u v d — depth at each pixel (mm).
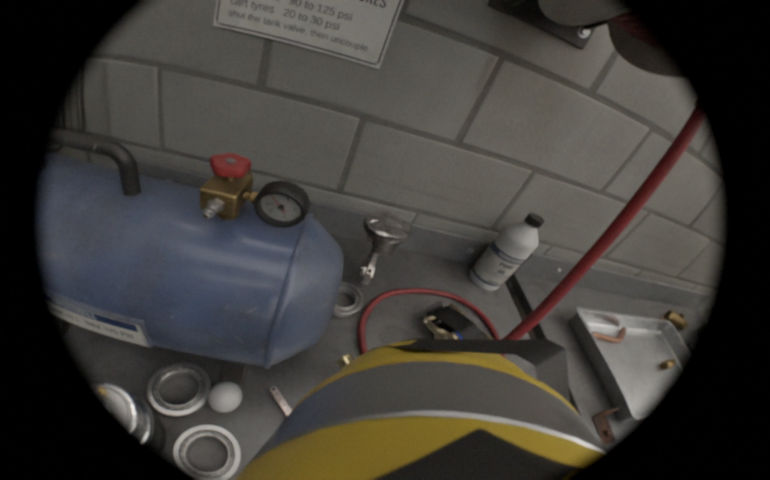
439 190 683
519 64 510
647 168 642
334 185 672
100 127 566
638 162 633
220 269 283
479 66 513
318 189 680
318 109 564
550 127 585
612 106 553
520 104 556
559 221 745
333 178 661
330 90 541
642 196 230
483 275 714
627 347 695
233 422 346
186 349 303
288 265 304
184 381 367
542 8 331
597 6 232
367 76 525
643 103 543
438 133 596
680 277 916
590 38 471
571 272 280
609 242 255
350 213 694
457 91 543
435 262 767
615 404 518
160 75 510
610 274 849
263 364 320
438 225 750
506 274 692
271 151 618
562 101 550
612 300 875
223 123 576
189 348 300
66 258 247
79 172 297
